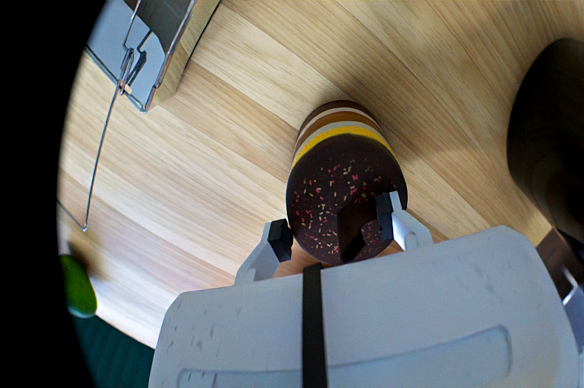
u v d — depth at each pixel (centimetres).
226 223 23.4
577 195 14.3
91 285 23.4
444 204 26.2
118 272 24.5
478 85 19.8
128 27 9.7
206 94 16.9
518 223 30.0
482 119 21.5
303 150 14.4
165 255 24.2
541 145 17.7
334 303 9.4
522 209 28.7
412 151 22.4
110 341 98.5
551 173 17.0
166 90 14.1
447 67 18.7
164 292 27.3
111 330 102.7
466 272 9.0
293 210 14.7
